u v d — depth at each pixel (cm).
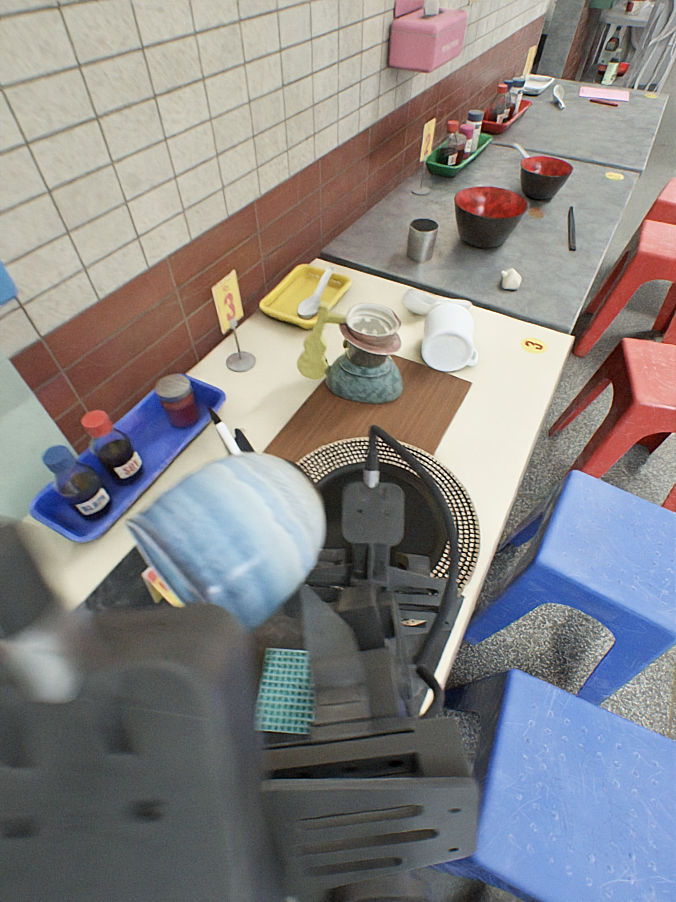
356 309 71.3
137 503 66.0
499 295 98.8
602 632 124.6
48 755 7.1
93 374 70.7
